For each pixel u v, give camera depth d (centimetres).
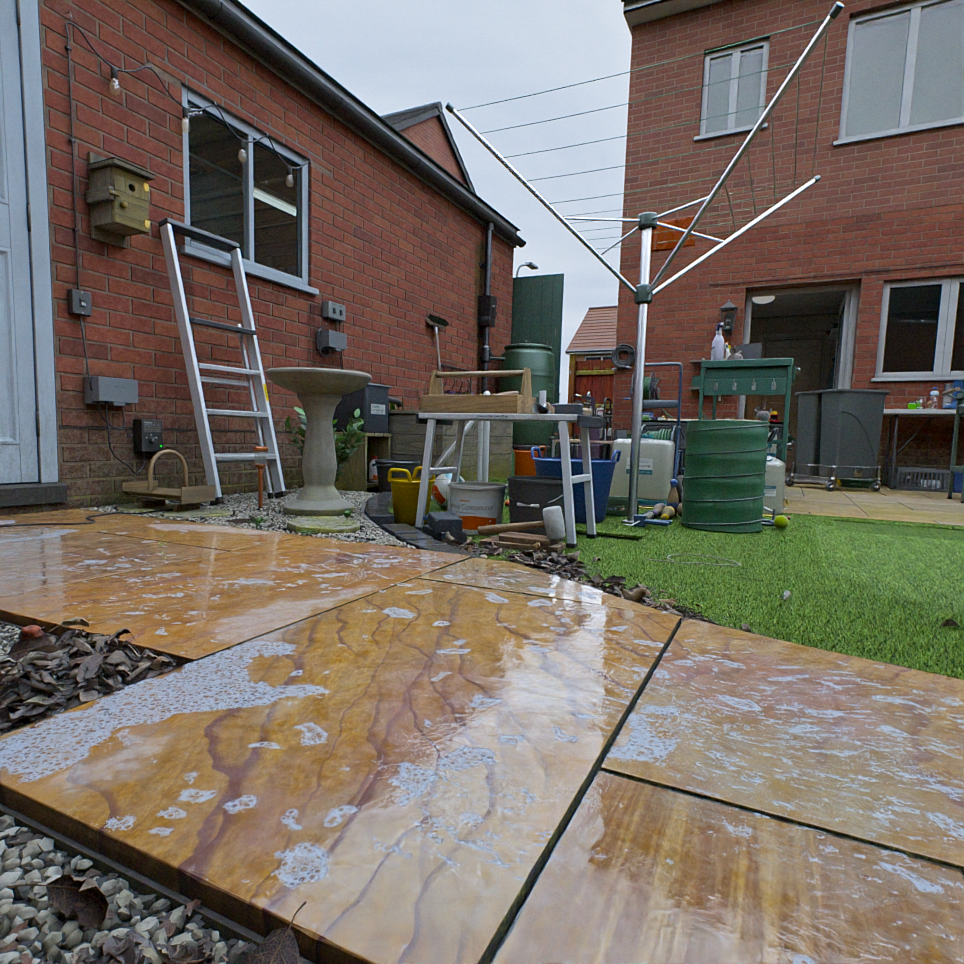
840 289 654.6
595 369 1108.8
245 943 43.5
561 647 98.9
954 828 55.2
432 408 252.4
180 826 53.2
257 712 74.4
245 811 55.3
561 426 225.7
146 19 280.7
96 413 270.8
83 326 264.0
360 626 107.4
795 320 945.0
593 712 76.1
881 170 614.9
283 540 188.9
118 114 271.8
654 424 515.1
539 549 217.8
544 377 598.1
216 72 314.6
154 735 68.6
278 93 351.7
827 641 128.1
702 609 151.1
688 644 101.4
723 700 80.3
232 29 311.3
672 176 701.7
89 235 264.0
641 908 44.9
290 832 52.6
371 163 430.0
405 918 43.6
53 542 178.0
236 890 46.0
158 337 294.7
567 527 227.3
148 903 47.9
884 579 190.9
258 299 347.9
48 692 79.9
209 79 311.3
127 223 260.4
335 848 50.7
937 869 50.0
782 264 658.4
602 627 109.5
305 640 99.8
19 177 240.3
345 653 94.4
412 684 83.3
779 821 56.3
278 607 117.6
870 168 618.8
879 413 534.4
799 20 637.9
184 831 52.5
